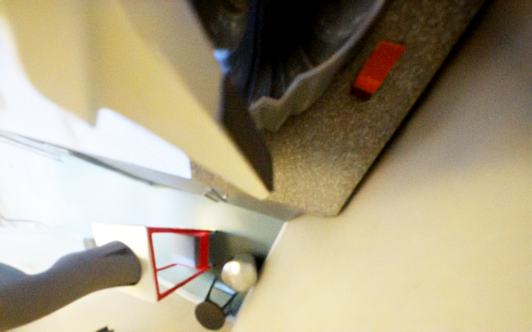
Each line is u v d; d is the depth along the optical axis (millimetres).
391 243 112
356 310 115
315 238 282
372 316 100
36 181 2131
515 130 73
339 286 148
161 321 1149
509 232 60
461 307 63
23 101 406
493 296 57
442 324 66
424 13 131
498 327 53
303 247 331
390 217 125
